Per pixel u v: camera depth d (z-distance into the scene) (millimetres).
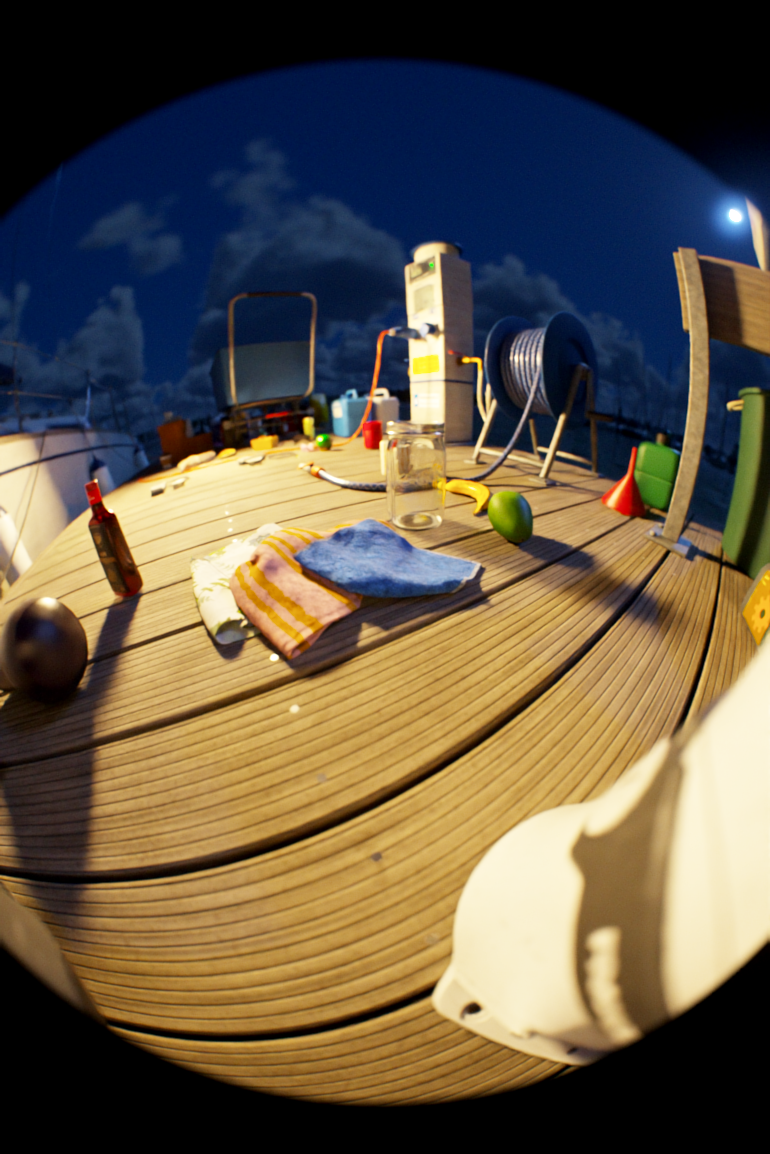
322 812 149
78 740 158
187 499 795
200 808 140
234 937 70
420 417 1394
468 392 1254
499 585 348
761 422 209
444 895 101
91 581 401
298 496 689
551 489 715
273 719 208
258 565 318
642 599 305
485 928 65
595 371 734
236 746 185
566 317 567
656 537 446
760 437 226
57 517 1053
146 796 137
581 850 52
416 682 237
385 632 289
